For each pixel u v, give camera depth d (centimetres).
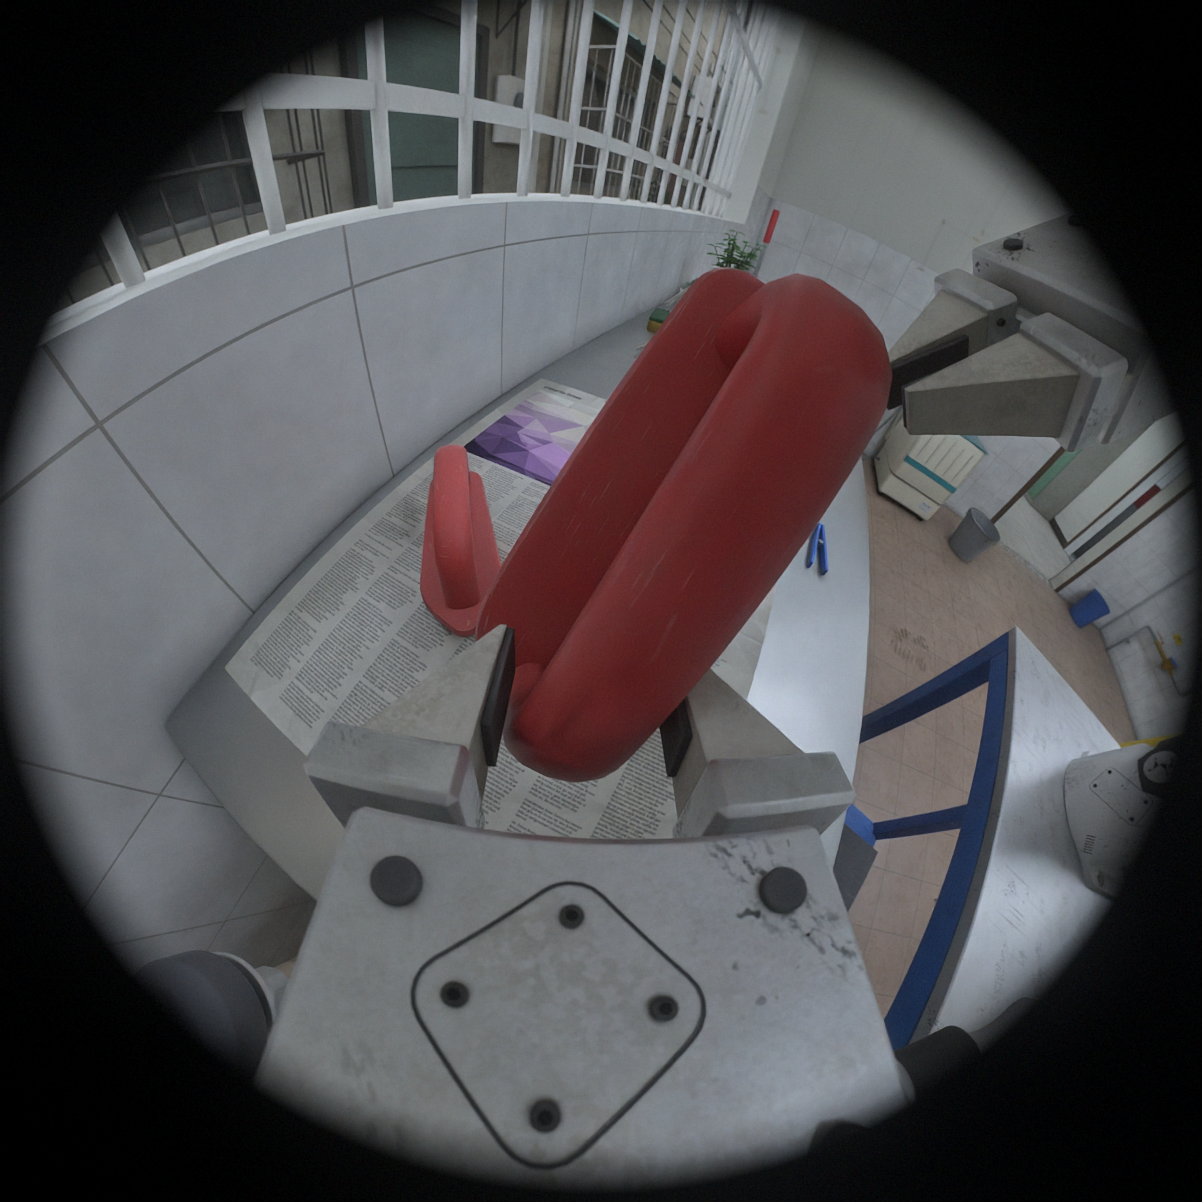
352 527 33.6
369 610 29.2
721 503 5.6
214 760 19.8
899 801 103.0
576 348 61.4
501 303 38.7
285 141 79.7
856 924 79.2
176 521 17.7
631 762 25.8
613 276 57.9
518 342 46.2
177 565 18.8
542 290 43.8
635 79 206.4
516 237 33.6
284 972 6.1
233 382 17.7
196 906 24.6
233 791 19.1
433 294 29.5
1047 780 24.4
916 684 131.5
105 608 14.1
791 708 29.4
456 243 27.7
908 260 134.5
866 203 124.4
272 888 38.6
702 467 5.6
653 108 261.3
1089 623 172.8
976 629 155.8
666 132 285.5
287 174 90.6
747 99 74.6
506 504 37.5
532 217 33.4
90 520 12.0
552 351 55.1
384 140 20.2
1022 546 222.8
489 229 29.7
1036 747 26.7
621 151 48.7
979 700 130.4
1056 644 163.0
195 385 15.3
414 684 26.6
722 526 5.7
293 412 23.5
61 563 10.8
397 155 122.9
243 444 20.6
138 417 12.7
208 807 25.9
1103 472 207.7
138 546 15.5
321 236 17.1
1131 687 142.5
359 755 5.3
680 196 443.9
